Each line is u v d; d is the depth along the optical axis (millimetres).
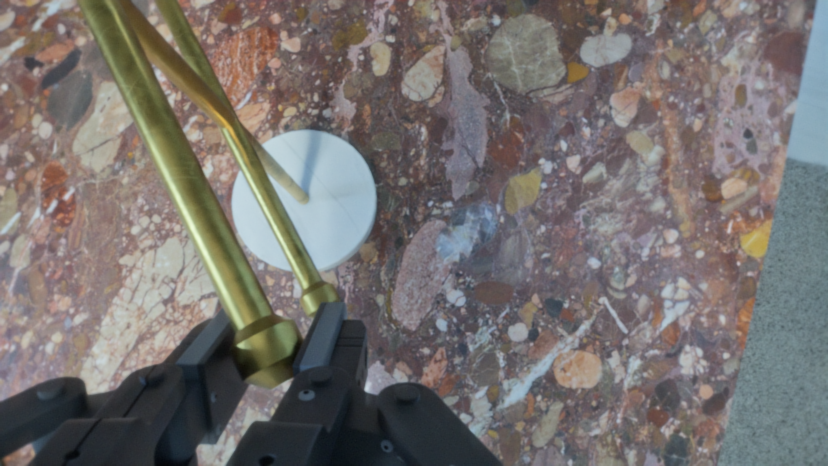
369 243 444
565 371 425
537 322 431
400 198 449
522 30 468
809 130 1268
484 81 462
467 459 89
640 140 451
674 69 459
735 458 1152
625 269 435
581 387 422
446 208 446
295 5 477
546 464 415
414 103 460
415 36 470
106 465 82
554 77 461
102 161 460
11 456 425
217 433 127
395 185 450
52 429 103
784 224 1225
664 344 426
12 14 483
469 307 434
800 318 1197
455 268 439
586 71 461
